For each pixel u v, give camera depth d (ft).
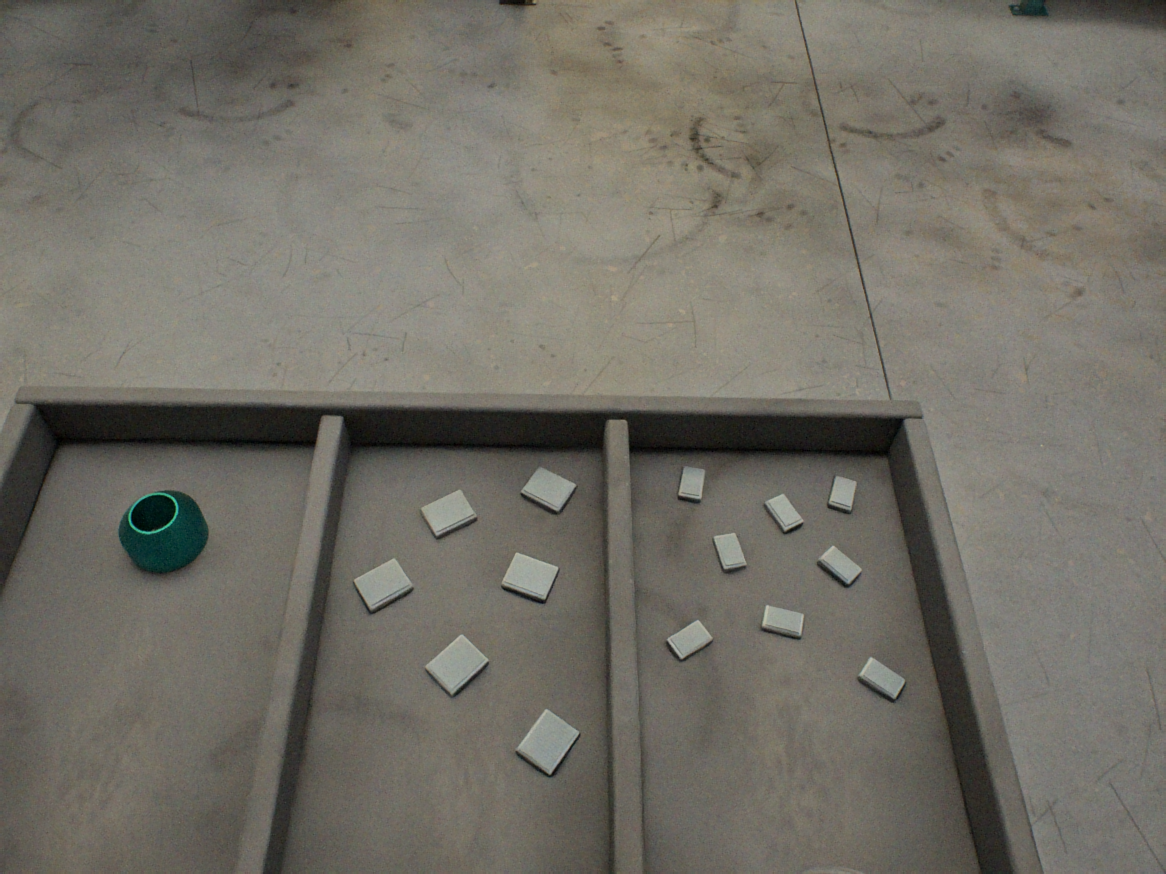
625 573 1.465
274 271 5.991
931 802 1.371
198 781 1.355
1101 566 4.958
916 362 5.725
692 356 5.696
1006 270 6.206
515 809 1.347
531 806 1.350
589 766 1.385
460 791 1.359
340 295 5.891
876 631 1.522
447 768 1.377
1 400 5.348
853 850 1.330
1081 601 4.837
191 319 5.739
